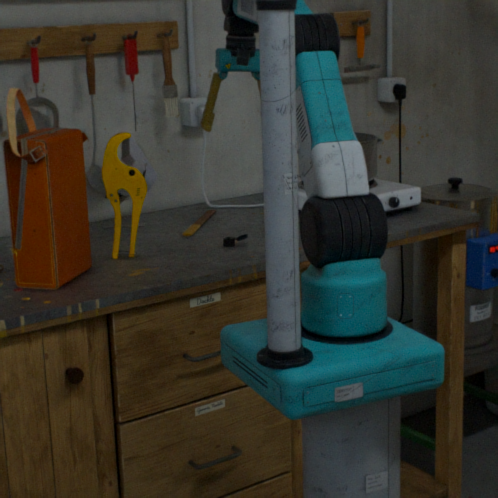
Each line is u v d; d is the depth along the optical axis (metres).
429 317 2.911
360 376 1.545
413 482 2.663
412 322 3.166
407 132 3.095
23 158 1.859
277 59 1.427
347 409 1.623
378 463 1.655
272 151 1.462
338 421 1.632
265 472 2.216
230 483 2.162
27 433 1.854
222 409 2.112
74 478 1.931
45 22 2.344
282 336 1.529
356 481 1.653
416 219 2.414
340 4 2.849
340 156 1.626
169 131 2.593
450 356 2.542
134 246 2.148
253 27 2.061
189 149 2.639
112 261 2.124
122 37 2.441
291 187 1.476
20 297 1.890
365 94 2.966
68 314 1.836
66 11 2.369
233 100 2.693
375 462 1.651
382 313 1.647
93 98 2.384
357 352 1.578
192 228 2.365
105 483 1.995
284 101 1.442
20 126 2.312
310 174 1.645
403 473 2.714
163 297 1.953
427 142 3.154
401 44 3.014
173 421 2.043
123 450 1.983
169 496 2.071
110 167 2.101
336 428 1.636
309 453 1.689
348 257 1.616
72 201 1.969
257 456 2.194
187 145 2.633
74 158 1.970
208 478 2.124
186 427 2.065
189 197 2.667
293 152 1.469
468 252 2.818
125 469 1.995
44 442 1.878
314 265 1.639
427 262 2.878
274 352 1.536
